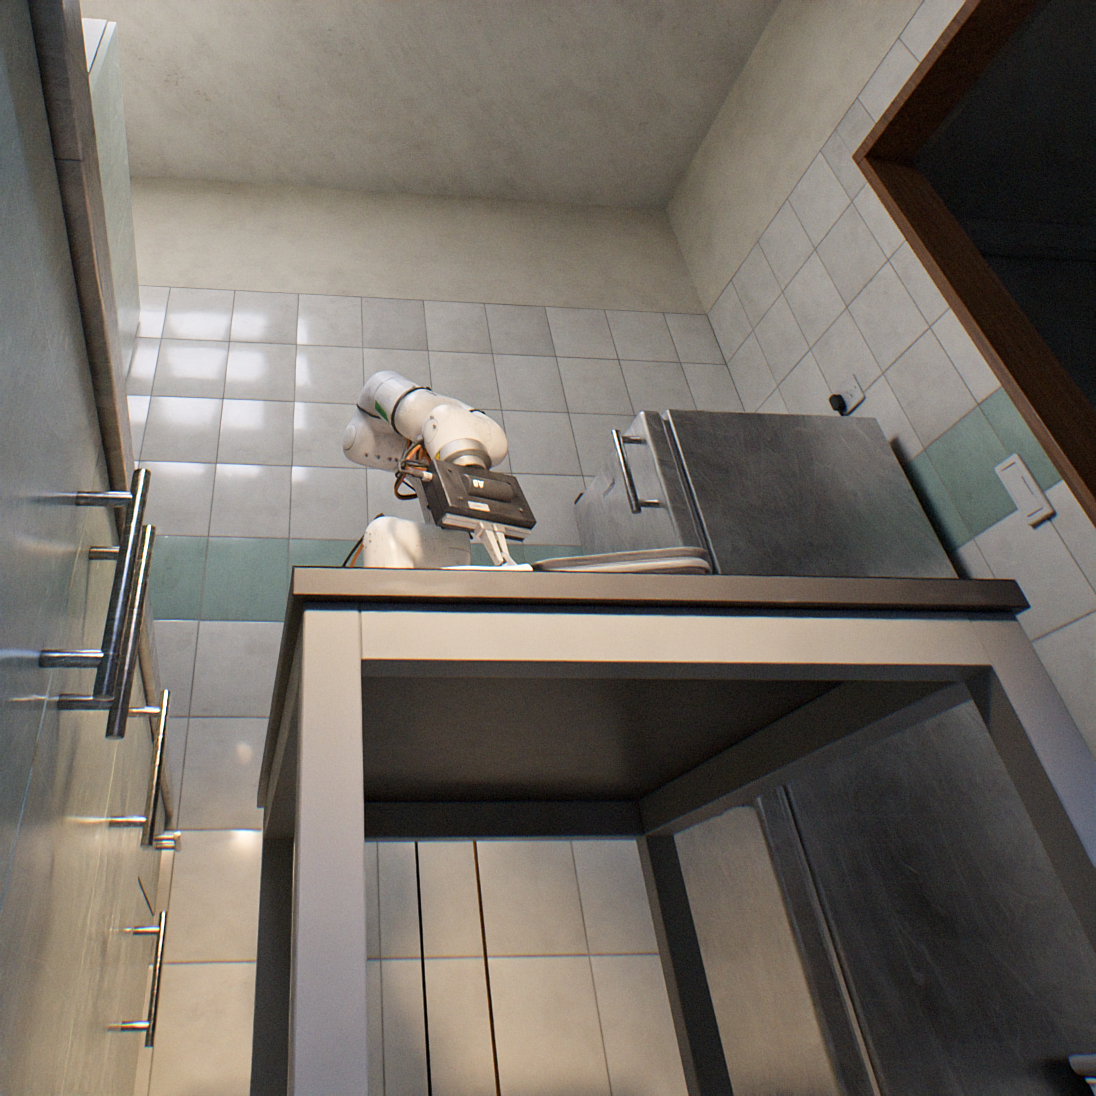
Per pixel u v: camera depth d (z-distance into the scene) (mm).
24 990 524
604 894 1753
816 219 2380
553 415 2568
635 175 3161
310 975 516
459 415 1254
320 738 605
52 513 498
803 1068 1265
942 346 1909
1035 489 1645
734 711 934
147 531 641
